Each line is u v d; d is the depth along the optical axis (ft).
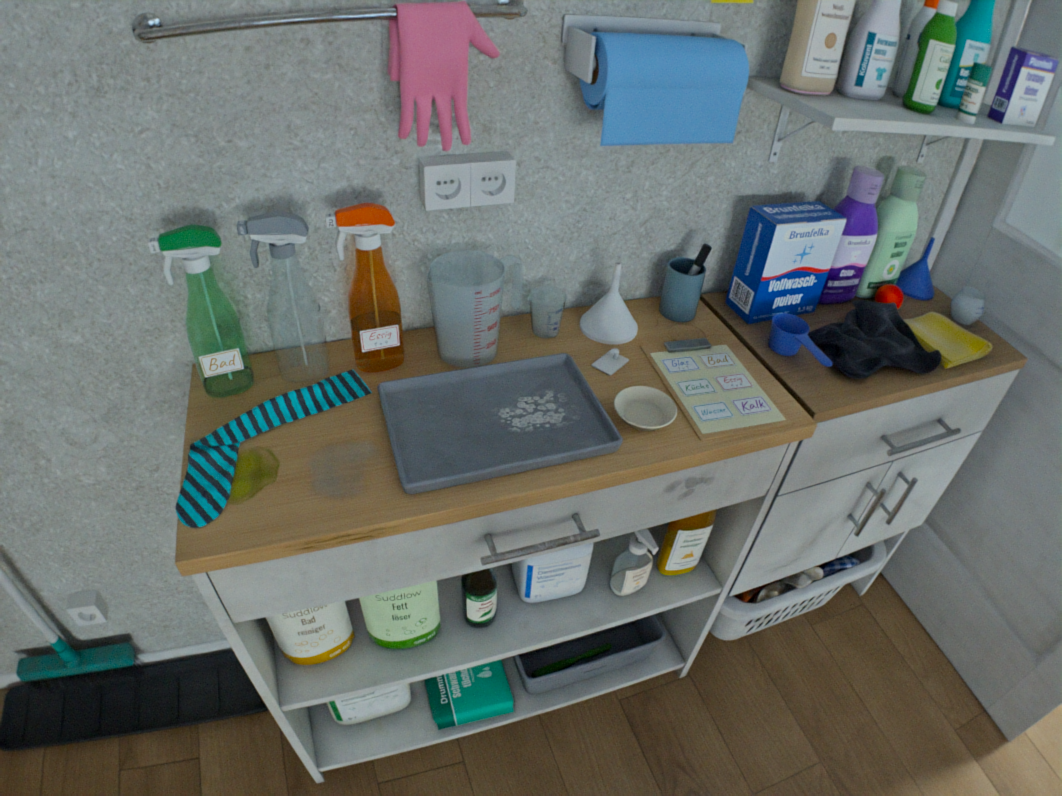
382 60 2.592
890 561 5.608
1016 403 4.177
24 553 3.504
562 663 4.626
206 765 4.044
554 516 2.914
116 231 2.620
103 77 2.217
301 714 3.892
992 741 4.401
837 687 4.846
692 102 2.764
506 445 2.826
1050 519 3.983
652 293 3.932
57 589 3.781
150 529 3.748
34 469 3.183
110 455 3.319
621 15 2.794
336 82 2.584
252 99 2.504
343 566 2.648
